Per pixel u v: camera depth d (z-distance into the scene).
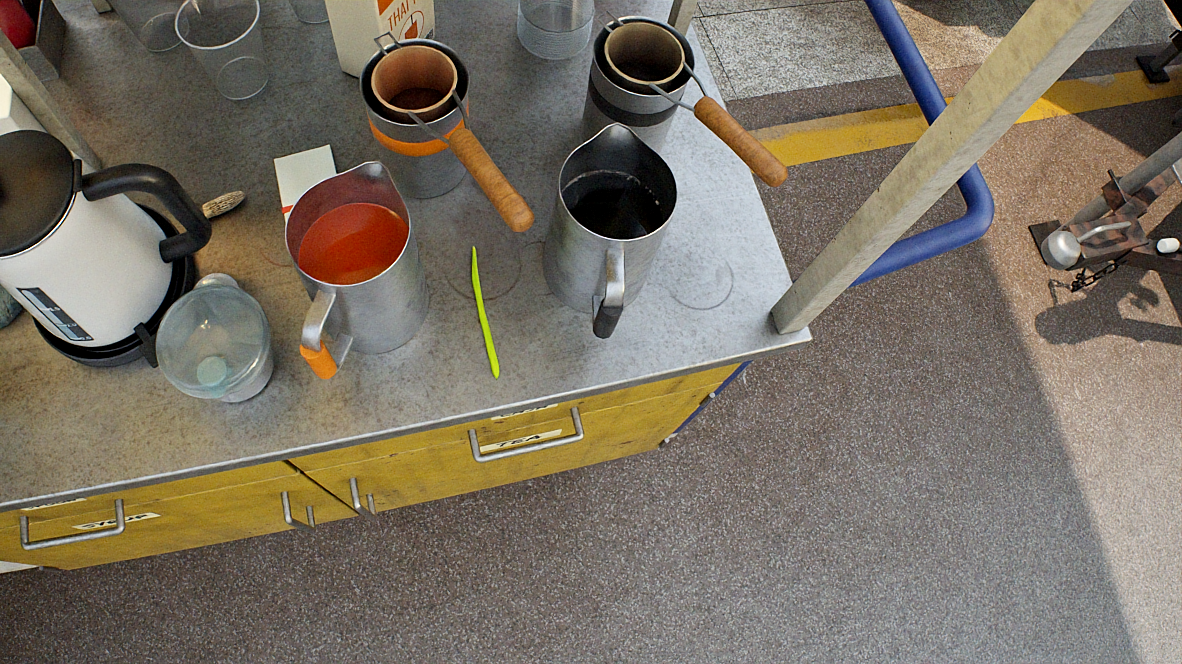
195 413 0.711
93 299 0.626
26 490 0.657
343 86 0.874
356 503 0.924
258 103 0.852
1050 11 0.381
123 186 0.576
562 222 0.683
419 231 0.816
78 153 0.749
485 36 0.927
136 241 0.655
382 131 0.723
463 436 0.866
